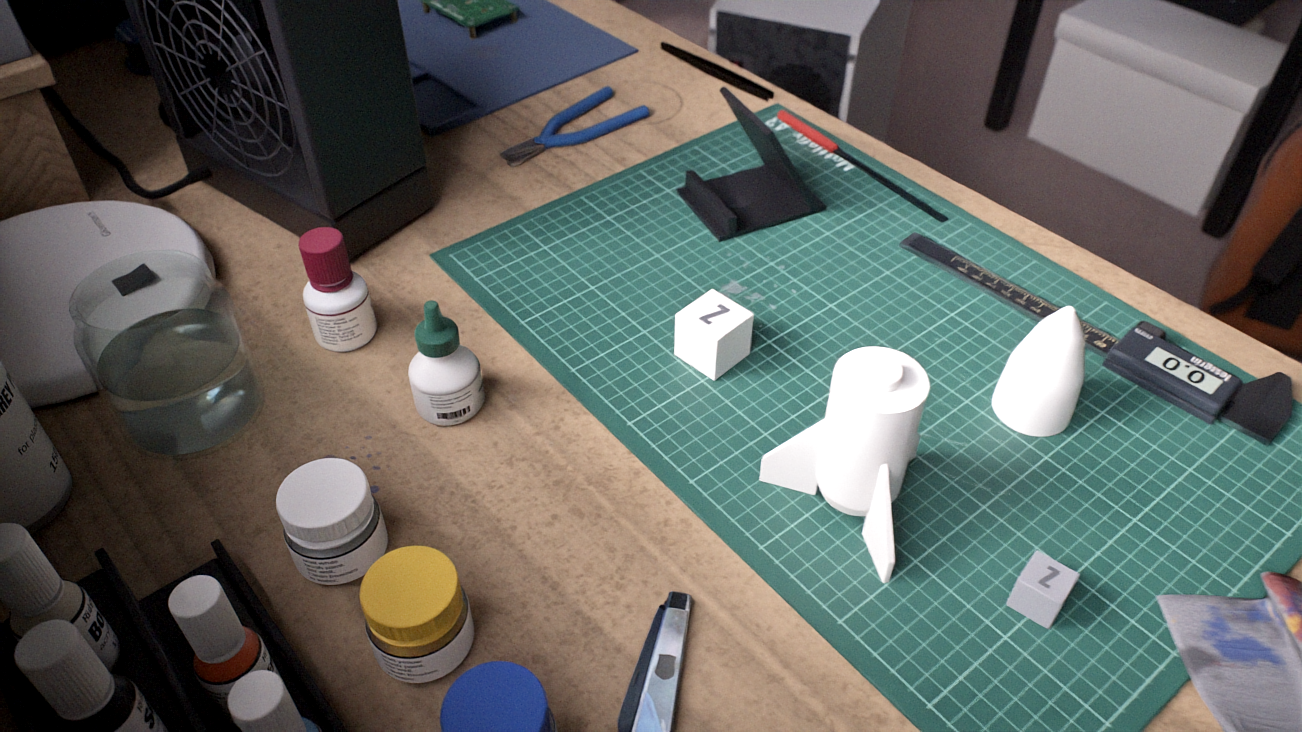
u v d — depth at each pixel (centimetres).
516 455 50.7
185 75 60.1
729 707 41.0
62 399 52.3
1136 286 60.7
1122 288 60.6
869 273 60.9
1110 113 199.0
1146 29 191.7
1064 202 198.3
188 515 47.8
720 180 67.3
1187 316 58.8
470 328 57.5
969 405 53.0
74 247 58.7
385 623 38.8
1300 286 157.2
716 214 63.6
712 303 54.2
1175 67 184.5
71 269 57.2
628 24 85.4
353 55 54.7
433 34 83.2
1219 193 185.3
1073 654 42.6
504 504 48.4
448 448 51.0
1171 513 48.0
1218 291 166.1
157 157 70.1
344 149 57.1
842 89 150.1
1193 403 52.2
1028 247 62.9
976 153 210.8
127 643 39.2
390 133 59.4
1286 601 42.0
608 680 41.9
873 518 45.1
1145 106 192.9
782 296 59.3
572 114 73.5
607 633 43.4
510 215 65.5
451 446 51.1
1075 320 48.1
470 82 77.5
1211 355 55.9
